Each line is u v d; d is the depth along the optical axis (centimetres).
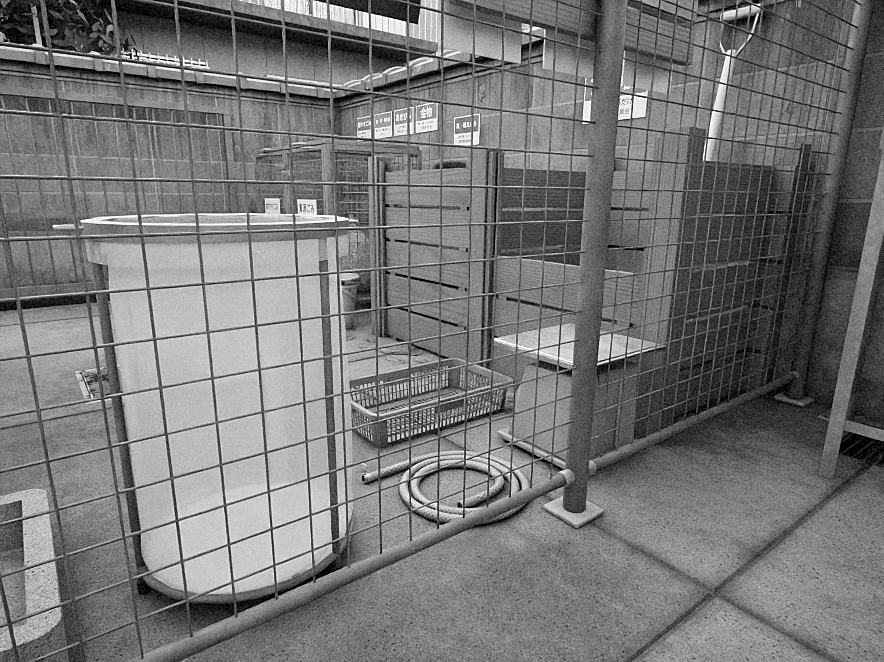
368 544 103.9
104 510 114.2
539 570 97.1
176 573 89.7
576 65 89.5
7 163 293.6
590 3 92.1
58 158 299.9
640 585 93.6
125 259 334.9
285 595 76.2
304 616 86.1
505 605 88.7
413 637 82.2
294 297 329.4
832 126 164.8
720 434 153.4
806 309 170.8
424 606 88.4
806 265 175.7
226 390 184.3
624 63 106.6
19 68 287.3
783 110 174.4
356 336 255.6
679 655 79.4
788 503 119.1
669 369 143.0
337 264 70.6
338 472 130.7
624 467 134.3
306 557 94.0
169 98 332.8
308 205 295.3
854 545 104.9
